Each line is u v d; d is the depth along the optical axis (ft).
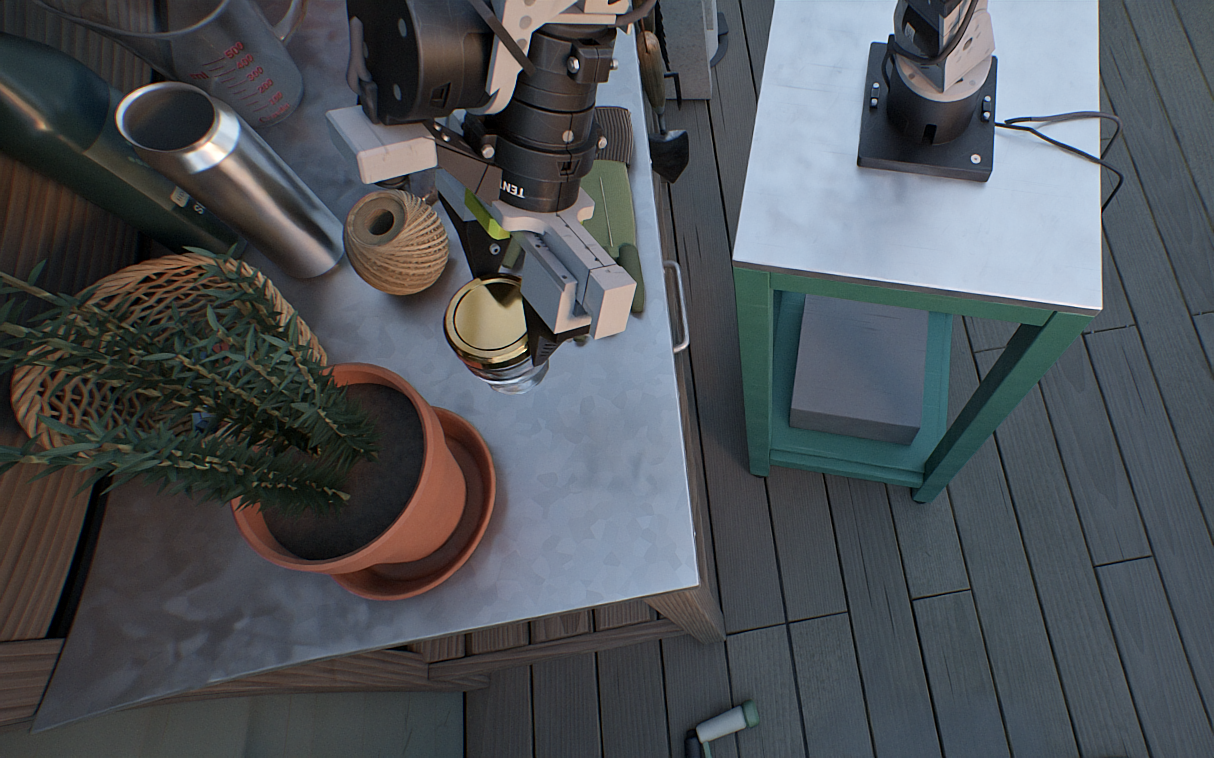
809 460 4.562
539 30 1.167
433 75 1.041
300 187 2.118
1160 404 5.156
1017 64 2.717
